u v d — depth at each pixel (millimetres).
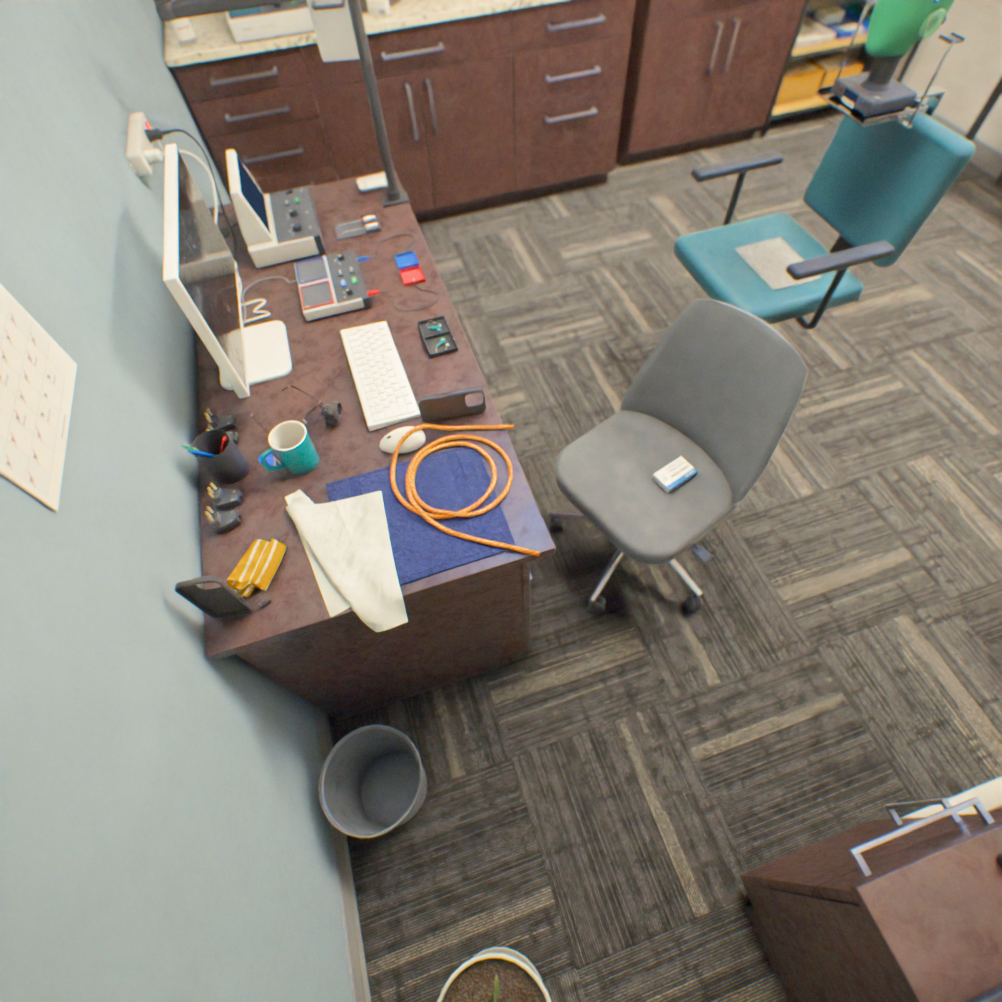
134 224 1332
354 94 2411
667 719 1641
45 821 587
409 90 2430
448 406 1283
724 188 3135
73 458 821
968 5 2984
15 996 496
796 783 1540
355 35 1455
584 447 1611
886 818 1489
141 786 754
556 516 1921
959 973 805
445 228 3017
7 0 1023
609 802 1530
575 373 2402
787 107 3324
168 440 1164
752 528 1971
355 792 1521
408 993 1329
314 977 1093
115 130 1394
